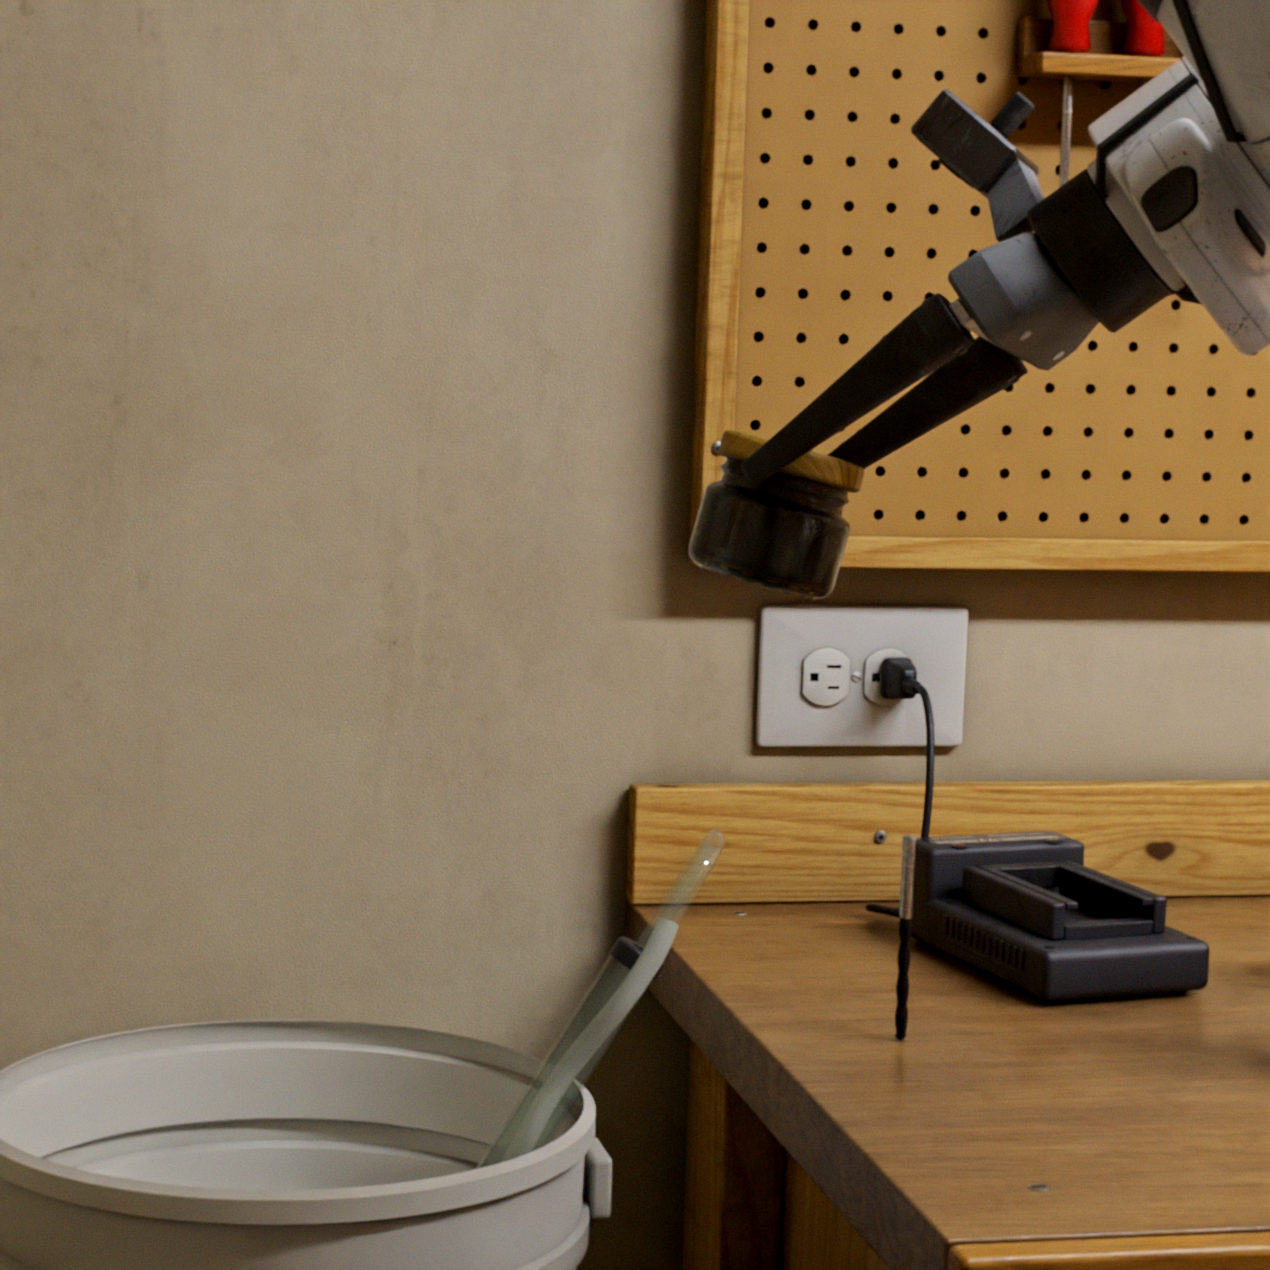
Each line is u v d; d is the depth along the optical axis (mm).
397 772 1711
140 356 1651
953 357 1182
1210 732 1813
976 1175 1231
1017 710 1785
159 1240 1313
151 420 1657
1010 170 1203
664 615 1732
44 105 1623
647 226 1701
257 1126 1605
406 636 1702
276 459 1674
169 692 1678
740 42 1668
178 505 1666
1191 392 1754
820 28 1680
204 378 1660
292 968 1713
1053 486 1743
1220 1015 1513
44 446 1646
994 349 1248
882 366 1182
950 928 1604
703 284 1693
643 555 1725
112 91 1629
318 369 1672
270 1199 1301
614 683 1731
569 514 1713
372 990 1725
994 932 1563
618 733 1736
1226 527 1769
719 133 1672
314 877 1709
